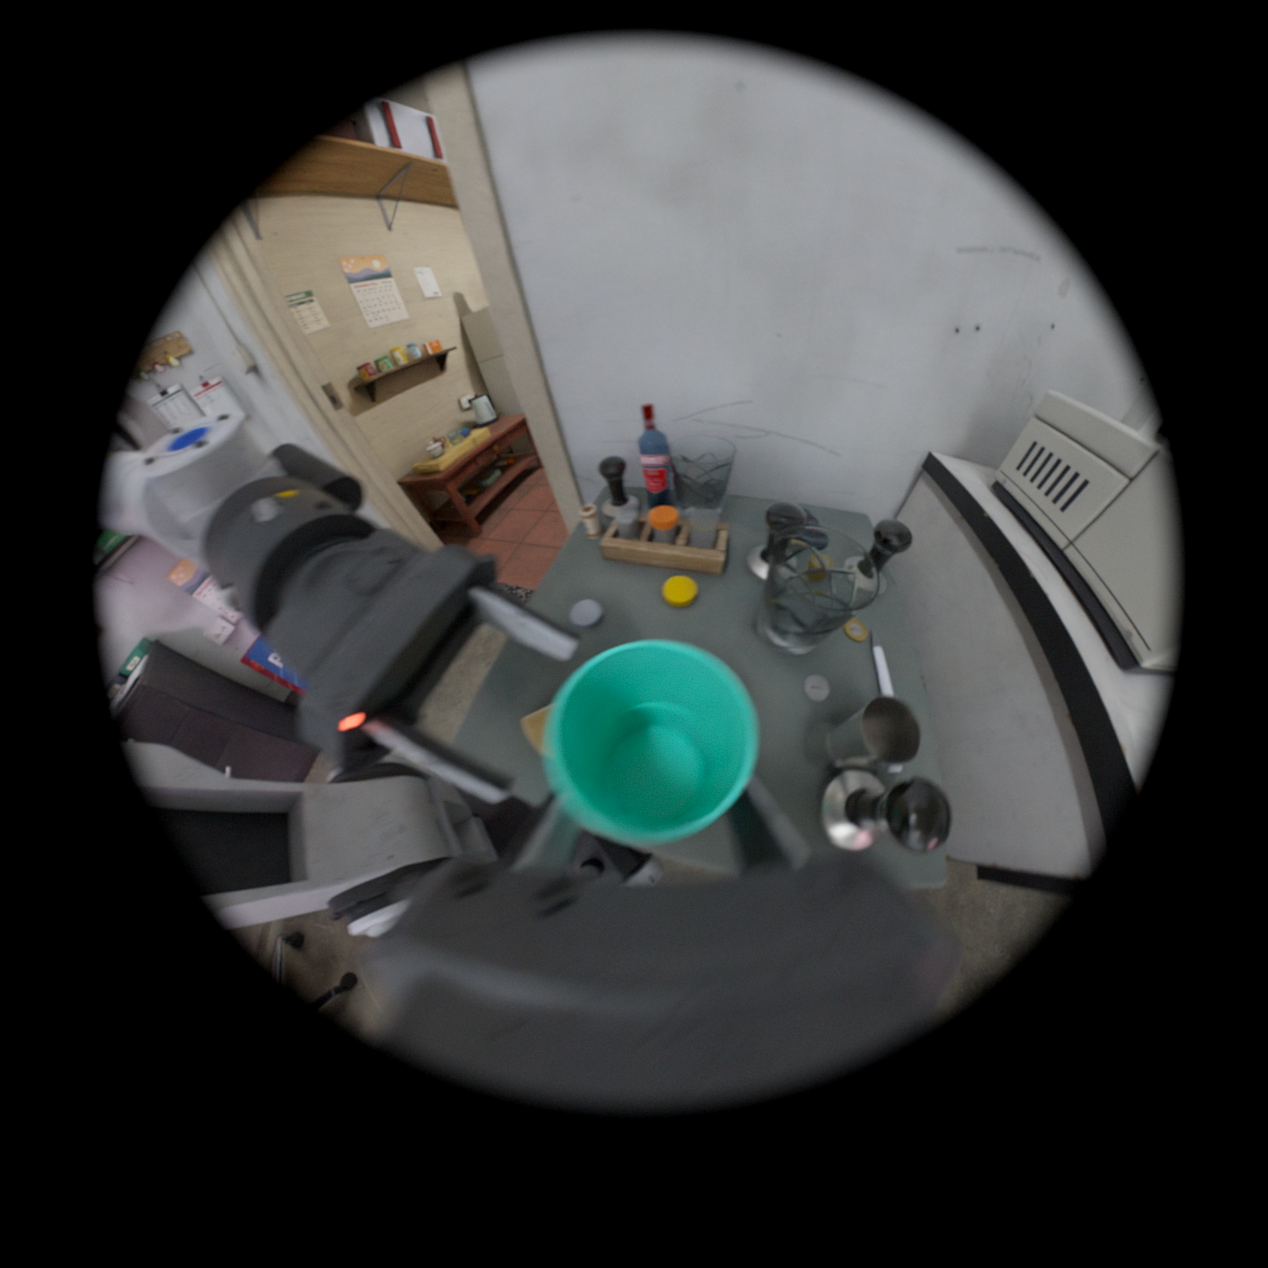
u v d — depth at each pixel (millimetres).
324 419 569
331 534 95
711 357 283
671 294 237
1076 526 91
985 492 186
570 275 237
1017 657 123
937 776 136
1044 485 118
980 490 189
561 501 543
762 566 290
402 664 88
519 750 207
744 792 79
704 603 288
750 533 350
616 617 290
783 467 366
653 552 311
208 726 333
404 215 723
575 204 170
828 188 110
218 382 385
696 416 350
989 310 118
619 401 363
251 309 252
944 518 233
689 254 198
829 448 319
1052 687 88
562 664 261
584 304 264
